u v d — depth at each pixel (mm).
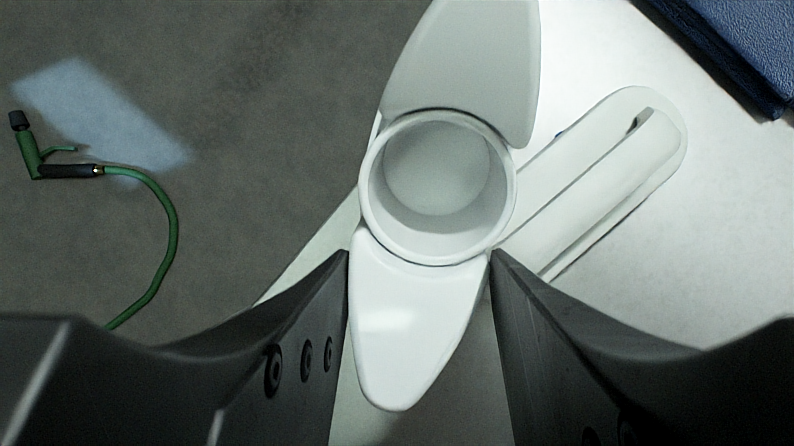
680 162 290
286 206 1207
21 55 1179
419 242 160
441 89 125
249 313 94
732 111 328
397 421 318
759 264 329
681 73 327
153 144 1193
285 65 1207
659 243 326
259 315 93
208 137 1199
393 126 138
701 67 327
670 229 326
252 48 1204
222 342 77
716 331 327
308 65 1210
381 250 147
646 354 65
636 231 325
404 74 124
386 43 1219
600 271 324
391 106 132
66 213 1183
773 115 325
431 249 155
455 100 127
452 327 139
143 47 1192
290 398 90
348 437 316
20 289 1177
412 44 119
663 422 52
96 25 1187
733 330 328
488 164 188
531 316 101
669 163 289
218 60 1200
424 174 194
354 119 1215
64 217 1183
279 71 1207
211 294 1198
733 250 328
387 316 139
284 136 1207
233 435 65
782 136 330
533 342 100
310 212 1209
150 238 1192
